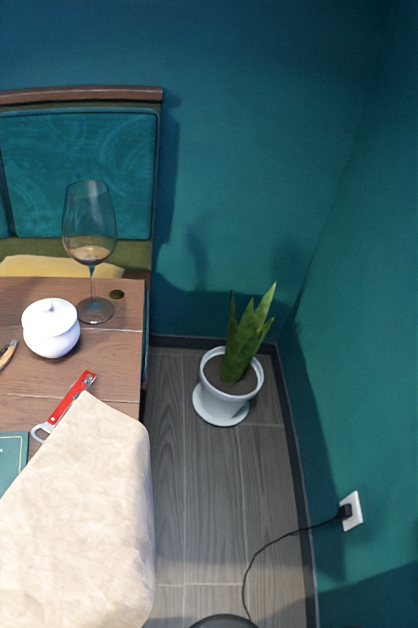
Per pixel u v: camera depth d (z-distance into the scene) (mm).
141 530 446
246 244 1162
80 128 825
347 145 833
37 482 469
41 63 753
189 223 1125
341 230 955
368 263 827
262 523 1155
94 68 763
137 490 470
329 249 1039
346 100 731
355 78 675
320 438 1080
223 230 1131
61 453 496
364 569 747
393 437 716
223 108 819
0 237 1114
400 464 680
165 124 876
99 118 801
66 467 485
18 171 928
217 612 997
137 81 785
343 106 746
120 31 680
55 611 380
